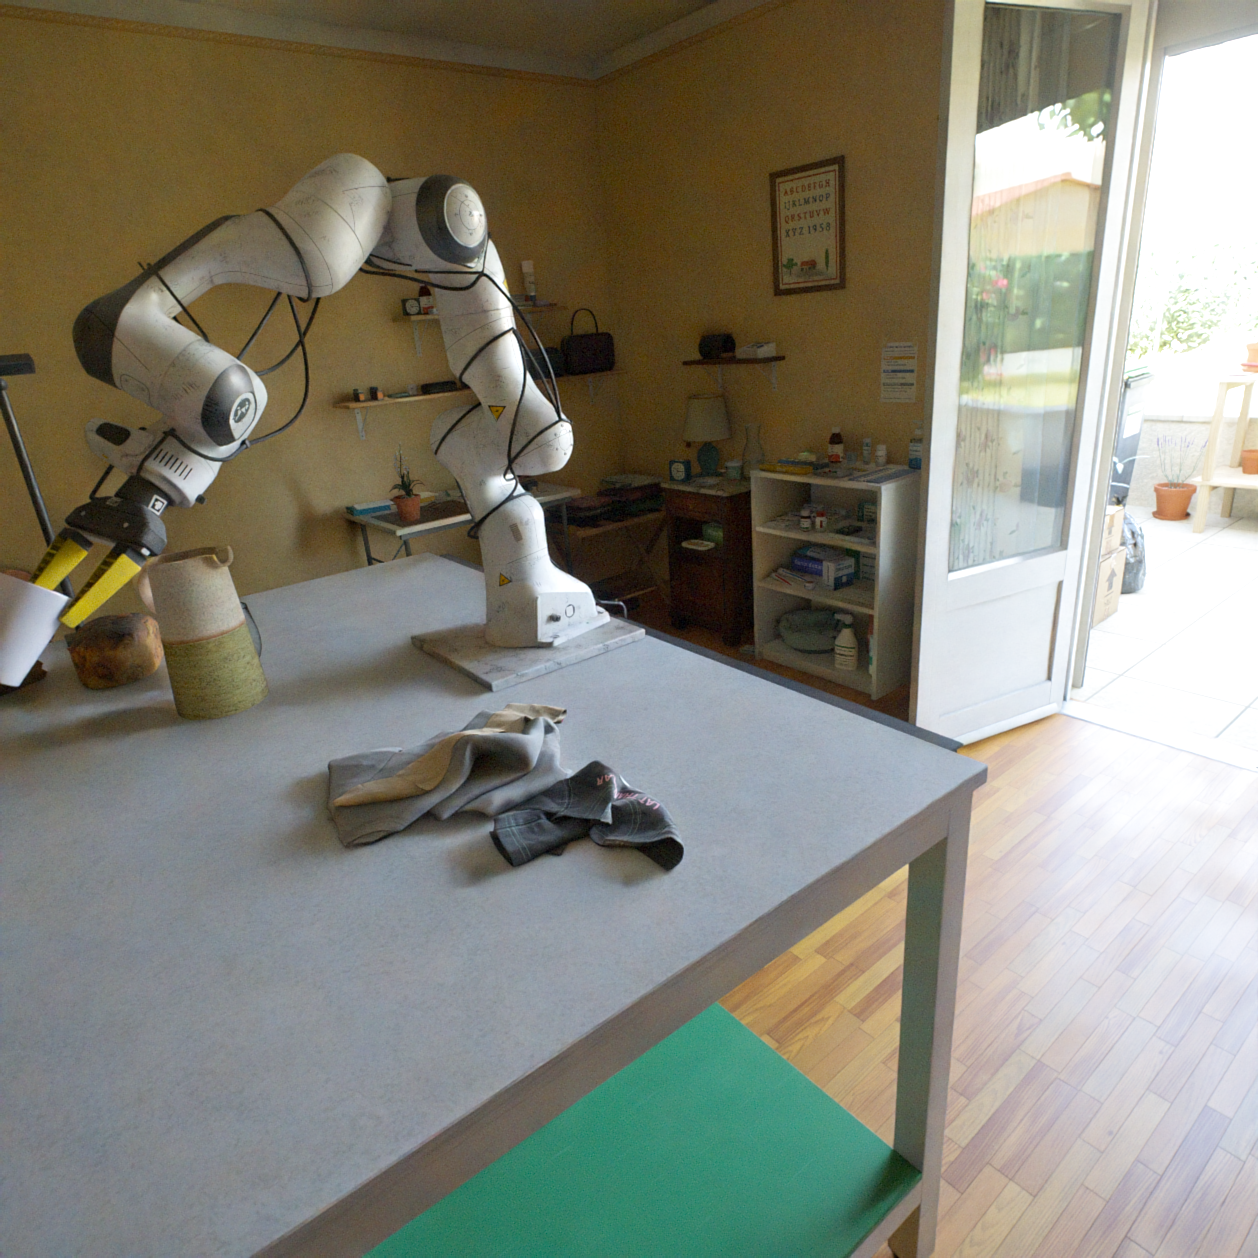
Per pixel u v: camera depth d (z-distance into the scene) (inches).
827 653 131.25
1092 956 71.12
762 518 129.29
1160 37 90.23
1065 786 95.49
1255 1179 52.66
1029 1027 64.80
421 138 131.83
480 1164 24.13
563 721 44.88
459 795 36.86
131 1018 27.04
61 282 107.46
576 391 161.37
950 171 78.41
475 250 43.22
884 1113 58.92
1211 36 87.25
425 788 37.48
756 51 121.24
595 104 149.67
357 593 70.86
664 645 54.12
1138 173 95.40
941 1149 46.23
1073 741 104.73
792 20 115.45
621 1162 47.27
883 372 119.91
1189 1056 61.30
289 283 38.98
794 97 118.57
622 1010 25.82
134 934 31.00
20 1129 23.42
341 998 27.15
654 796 37.14
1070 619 106.61
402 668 53.92
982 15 75.51
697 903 30.16
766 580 131.99
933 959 40.32
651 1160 47.24
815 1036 65.58
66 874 35.01
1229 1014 64.49
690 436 141.28
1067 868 82.07
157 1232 20.35
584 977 27.18
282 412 128.20
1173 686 116.60
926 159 106.48
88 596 34.52
